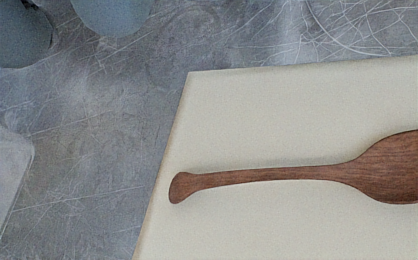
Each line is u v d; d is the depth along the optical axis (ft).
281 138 0.960
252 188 0.959
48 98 1.617
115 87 1.397
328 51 0.969
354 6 0.970
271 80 1.033
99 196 1.256
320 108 0.929
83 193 1.304
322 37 0.991
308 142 0.917
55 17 1.805
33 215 1.412
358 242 0.790
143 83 1.319
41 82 1.689
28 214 1.430
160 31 1.358
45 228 1.351
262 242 0.900
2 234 1.475
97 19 0.302
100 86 1.448
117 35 0.317
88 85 1.492
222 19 1.209
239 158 1.008
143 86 1.314
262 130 0.998
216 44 1.189
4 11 0.298
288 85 0.999
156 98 1.259
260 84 1.048
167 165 1.138
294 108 0.967
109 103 1.386
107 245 1.166
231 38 1.163
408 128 0.809
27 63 0.324
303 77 0.982
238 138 1.030
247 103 1.052
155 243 1.069
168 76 1.262
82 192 1.308
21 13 0.305
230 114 1.071
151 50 1.352
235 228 0.949
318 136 0.909
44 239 1.335
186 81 1.208
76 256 1.223
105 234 1.186
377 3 0.939
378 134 0.837
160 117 1.221
